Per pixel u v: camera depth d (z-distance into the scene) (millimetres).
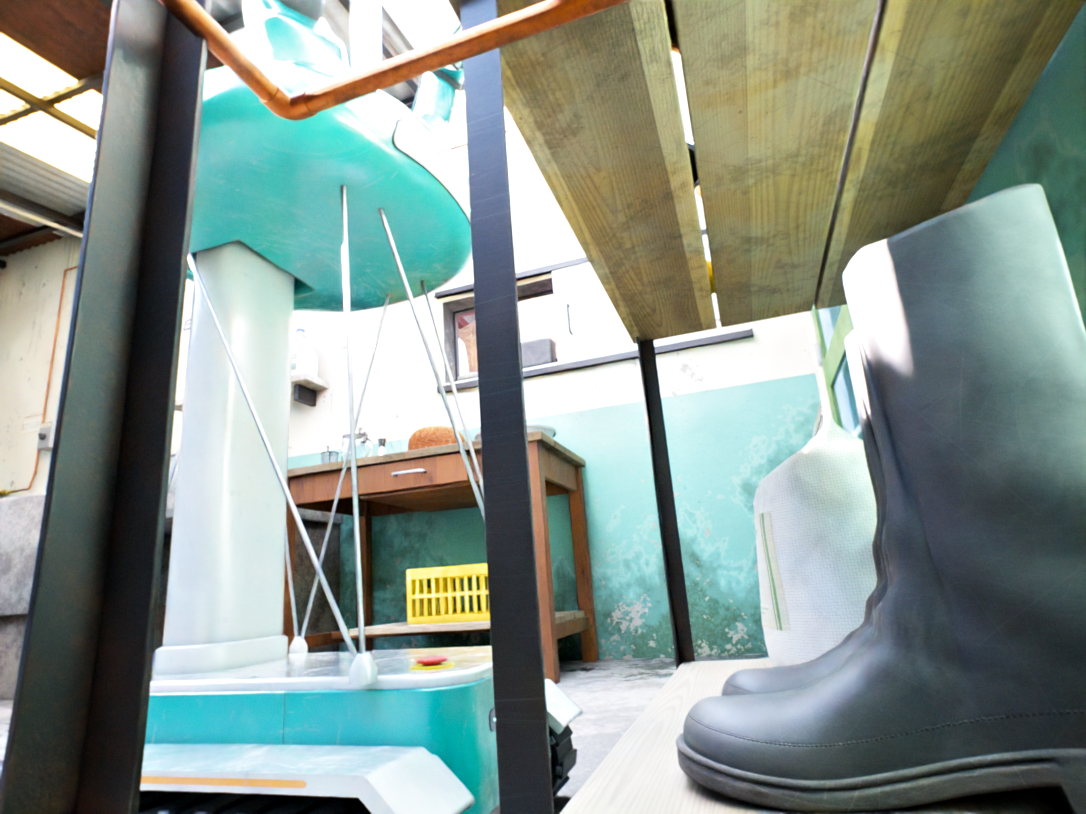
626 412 2688
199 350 911
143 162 306
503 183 426
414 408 3049
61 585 239
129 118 302
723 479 2489
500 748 337
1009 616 359
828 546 696
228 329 914
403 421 3053
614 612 2508
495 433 383
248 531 870
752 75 581
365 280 1072
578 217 788
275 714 648
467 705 612
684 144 667
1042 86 626
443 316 3135
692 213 796
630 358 2727
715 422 2553
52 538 239
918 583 392
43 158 3481
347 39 2882
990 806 355
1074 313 384
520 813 326
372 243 962
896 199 796
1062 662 344
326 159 786
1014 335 382
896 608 392
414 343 3140
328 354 3308
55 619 236
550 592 2013
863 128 662
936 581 387
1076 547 353
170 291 284
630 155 679
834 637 675
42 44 2731
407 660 763
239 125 744
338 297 1122
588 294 2861
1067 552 354
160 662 793
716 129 648
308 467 2403
